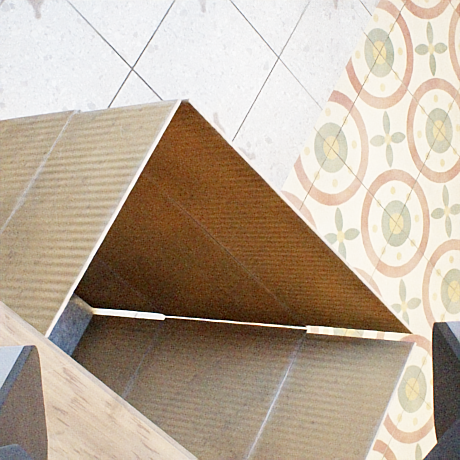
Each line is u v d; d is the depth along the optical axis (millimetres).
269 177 1703
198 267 1198
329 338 1178
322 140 1780
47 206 932
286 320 1215
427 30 1956
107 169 905
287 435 1133
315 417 1123
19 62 1412
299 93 1745
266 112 1698
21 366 177
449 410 178
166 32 1569
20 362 179
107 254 1288
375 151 1865
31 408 182
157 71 1559
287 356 1202
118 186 877
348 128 1821
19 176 998
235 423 1191
